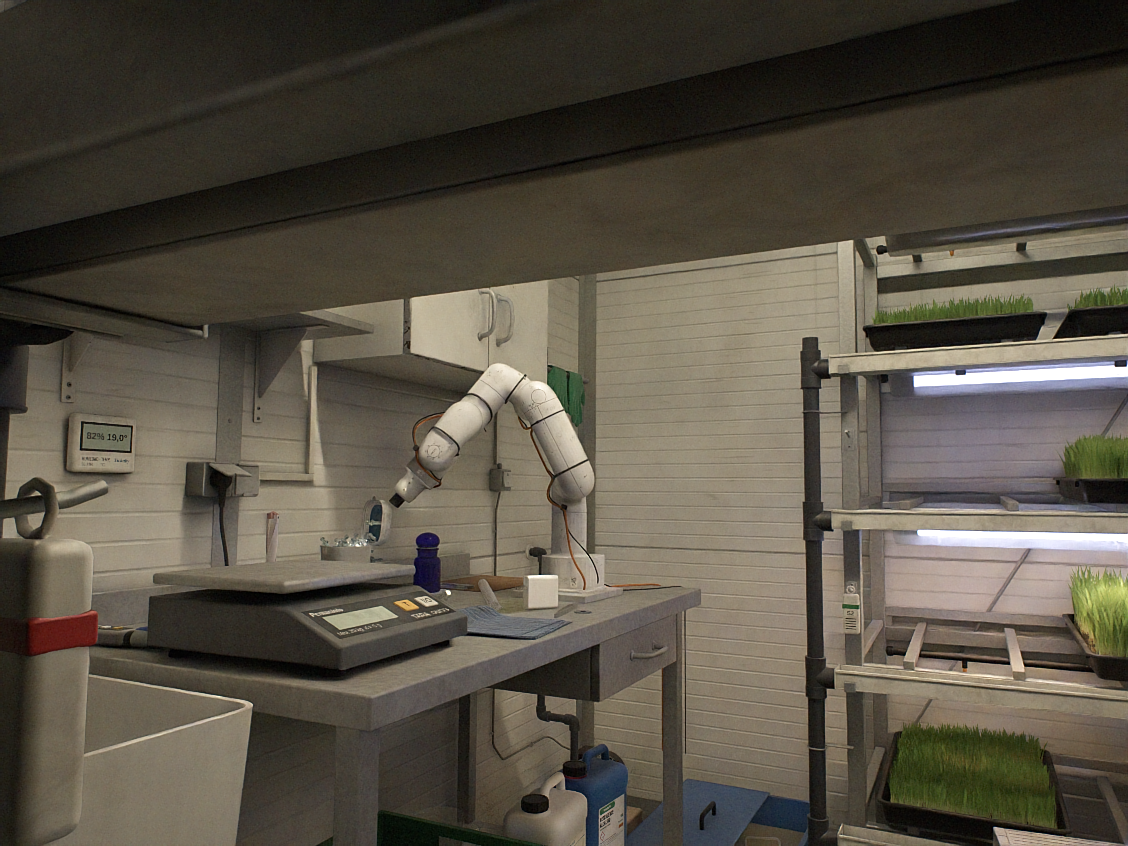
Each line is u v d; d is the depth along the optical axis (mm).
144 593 1426
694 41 128
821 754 1972
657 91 157
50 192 196
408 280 246
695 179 167
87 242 235
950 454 2524
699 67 136
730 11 120
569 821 1651
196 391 1557
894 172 163
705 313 2916
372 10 136
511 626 1384
